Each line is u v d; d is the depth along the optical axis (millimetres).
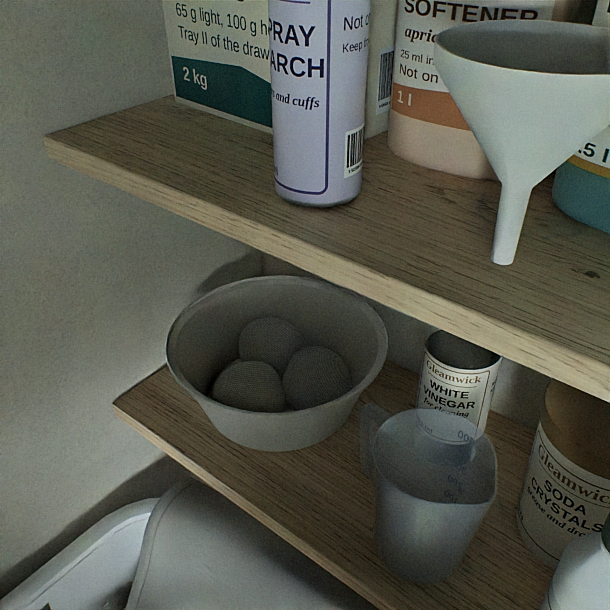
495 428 651
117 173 460
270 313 736
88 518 727
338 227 382
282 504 575
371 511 569
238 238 405
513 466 611
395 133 456
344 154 383
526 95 254
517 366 627
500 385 652
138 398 686
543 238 371
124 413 670
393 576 518
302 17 335
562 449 455
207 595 649
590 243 367
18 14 461
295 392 618
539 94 251
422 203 408
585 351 287
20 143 498
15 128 490
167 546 685
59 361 609
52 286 571
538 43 329
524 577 517
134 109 555
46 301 572
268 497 581
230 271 765
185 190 423
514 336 304
